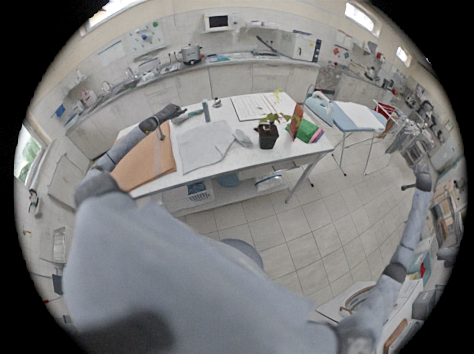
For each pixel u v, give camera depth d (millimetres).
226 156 657
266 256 1250
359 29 980
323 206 1461
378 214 1376
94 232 97
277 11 1021
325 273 1135
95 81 1098
